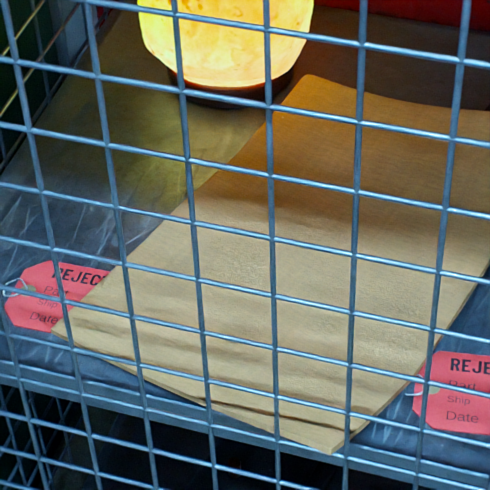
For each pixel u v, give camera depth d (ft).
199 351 2.594
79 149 3.100
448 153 1.767
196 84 3.161
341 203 2.908
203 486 3.708
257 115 3.171
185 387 2.515
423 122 2.958
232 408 2.450
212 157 3.064
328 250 1.973
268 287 2.733
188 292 2.726
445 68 3.281
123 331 2.650
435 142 2.900
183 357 2.584
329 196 2.927
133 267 2.146
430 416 2.497
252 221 2.872
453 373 2.570
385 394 2.494
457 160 2.833
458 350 2.617
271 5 2.910
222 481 3.702
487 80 3.240
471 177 2.791
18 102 3.759
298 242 1.984
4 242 2.881
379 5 3.444
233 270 2.772
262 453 3.770
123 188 2.996
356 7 3.471
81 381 2.439
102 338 2.639
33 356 2.641
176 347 2.607
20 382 2.496
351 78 3.263
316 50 3.352
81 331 2.657
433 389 2.542
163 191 2.985
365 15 1.652
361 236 2.823
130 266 2.147
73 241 2.877
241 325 2.648
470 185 2.784
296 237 2.833
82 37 3.937
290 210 2.897
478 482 2.417
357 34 3.394
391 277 2.726
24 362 2.631
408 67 3.288
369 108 3.058
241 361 2.566
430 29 3.402
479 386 2.545
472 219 2.750
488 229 2.722
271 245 2.003
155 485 2.603
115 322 2.671
